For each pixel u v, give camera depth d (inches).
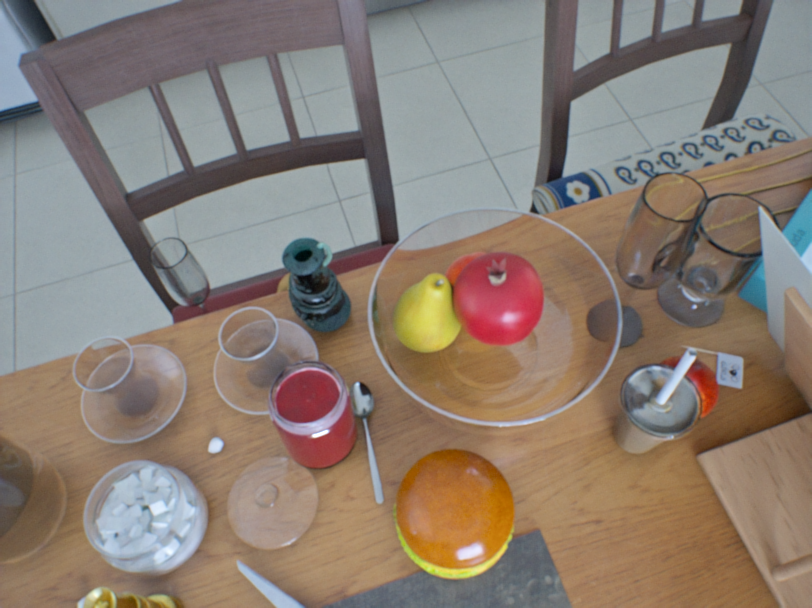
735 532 23.05
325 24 32.57
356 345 27.70
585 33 82.52
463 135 74.24
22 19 70.77
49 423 26.51
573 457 24.76
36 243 69.21
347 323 28.27
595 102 76.00
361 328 28.11
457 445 25.23
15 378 27.66
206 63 32.98
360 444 25.44
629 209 30.73
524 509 23.85
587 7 85.25
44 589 23.16
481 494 21.23
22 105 80.83
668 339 27.13
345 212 69.26
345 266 43.59
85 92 31.42
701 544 22.90
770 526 22.79
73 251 68.39
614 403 25.80
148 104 79.62
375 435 25.60
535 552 23.02
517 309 22.01
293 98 78.82
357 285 29.26
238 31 32.01
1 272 67.44
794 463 23.89
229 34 32.02
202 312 42.27
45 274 67.02
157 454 25.62
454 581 22.66
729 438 24.83
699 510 23.51
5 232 70.22
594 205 30.95
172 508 22.90
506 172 71.06
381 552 23.32
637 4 85.12
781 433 24.50
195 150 75.12
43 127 78.52
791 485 23.48
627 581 22.41
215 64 33.18
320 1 31.44
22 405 26.99
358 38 33.16
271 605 22.57
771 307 22.86
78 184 73.32
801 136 71.83
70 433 26.24
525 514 23.76
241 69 82.10
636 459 24.60
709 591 22.10
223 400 26.68
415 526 21.14
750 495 23.38
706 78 77.28
